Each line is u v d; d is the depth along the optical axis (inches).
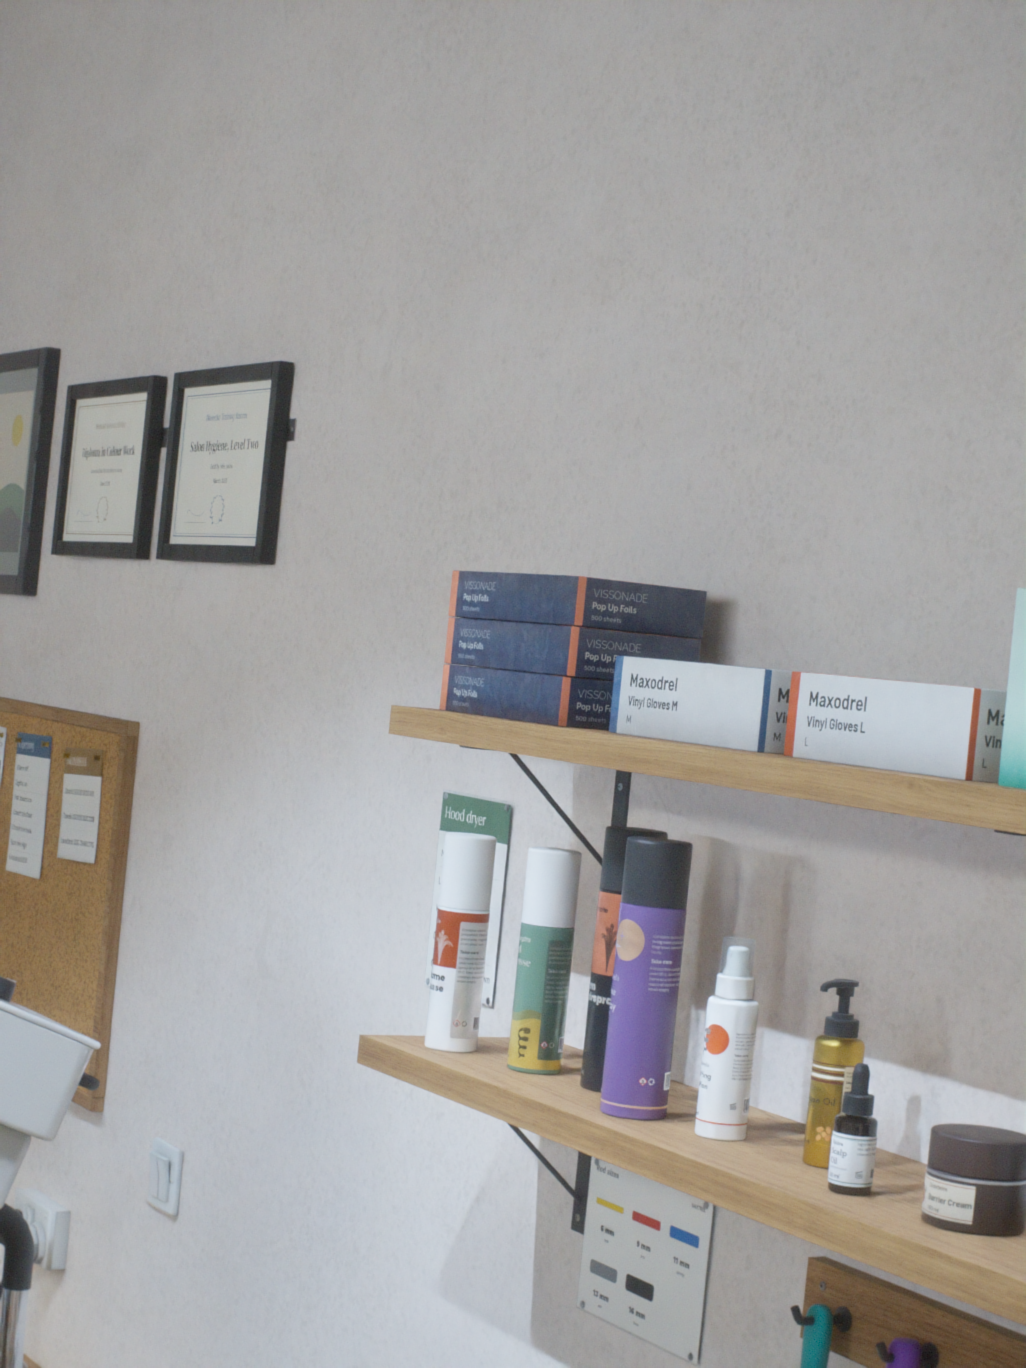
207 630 138.80
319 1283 122.03
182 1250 135.41
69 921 151.10
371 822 121.20
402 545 120.77
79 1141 148.53
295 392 131.90
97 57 160.18
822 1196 78.71
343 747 124.23
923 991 86.80
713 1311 95.37
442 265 119.63
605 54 108.87
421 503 119.52
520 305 113.26
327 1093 122.84
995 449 85.86
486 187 116.69
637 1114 89.07
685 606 96.30
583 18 110.63
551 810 107.79
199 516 139.68
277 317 134.47
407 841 118.10
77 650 154.70
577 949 105.25
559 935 96.92
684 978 98.69
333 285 129.17
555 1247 104.86
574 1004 105.11
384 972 118.98
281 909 128.55
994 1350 81.30
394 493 121.86
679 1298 96.95
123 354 152.28
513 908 109.75
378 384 124.14
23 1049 106.58
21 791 159.26
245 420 135.62
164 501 142.96
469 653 100.04
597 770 105.04
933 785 74.24
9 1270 110.75
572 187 110.30
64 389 160.14
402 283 122.88
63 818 152.96
